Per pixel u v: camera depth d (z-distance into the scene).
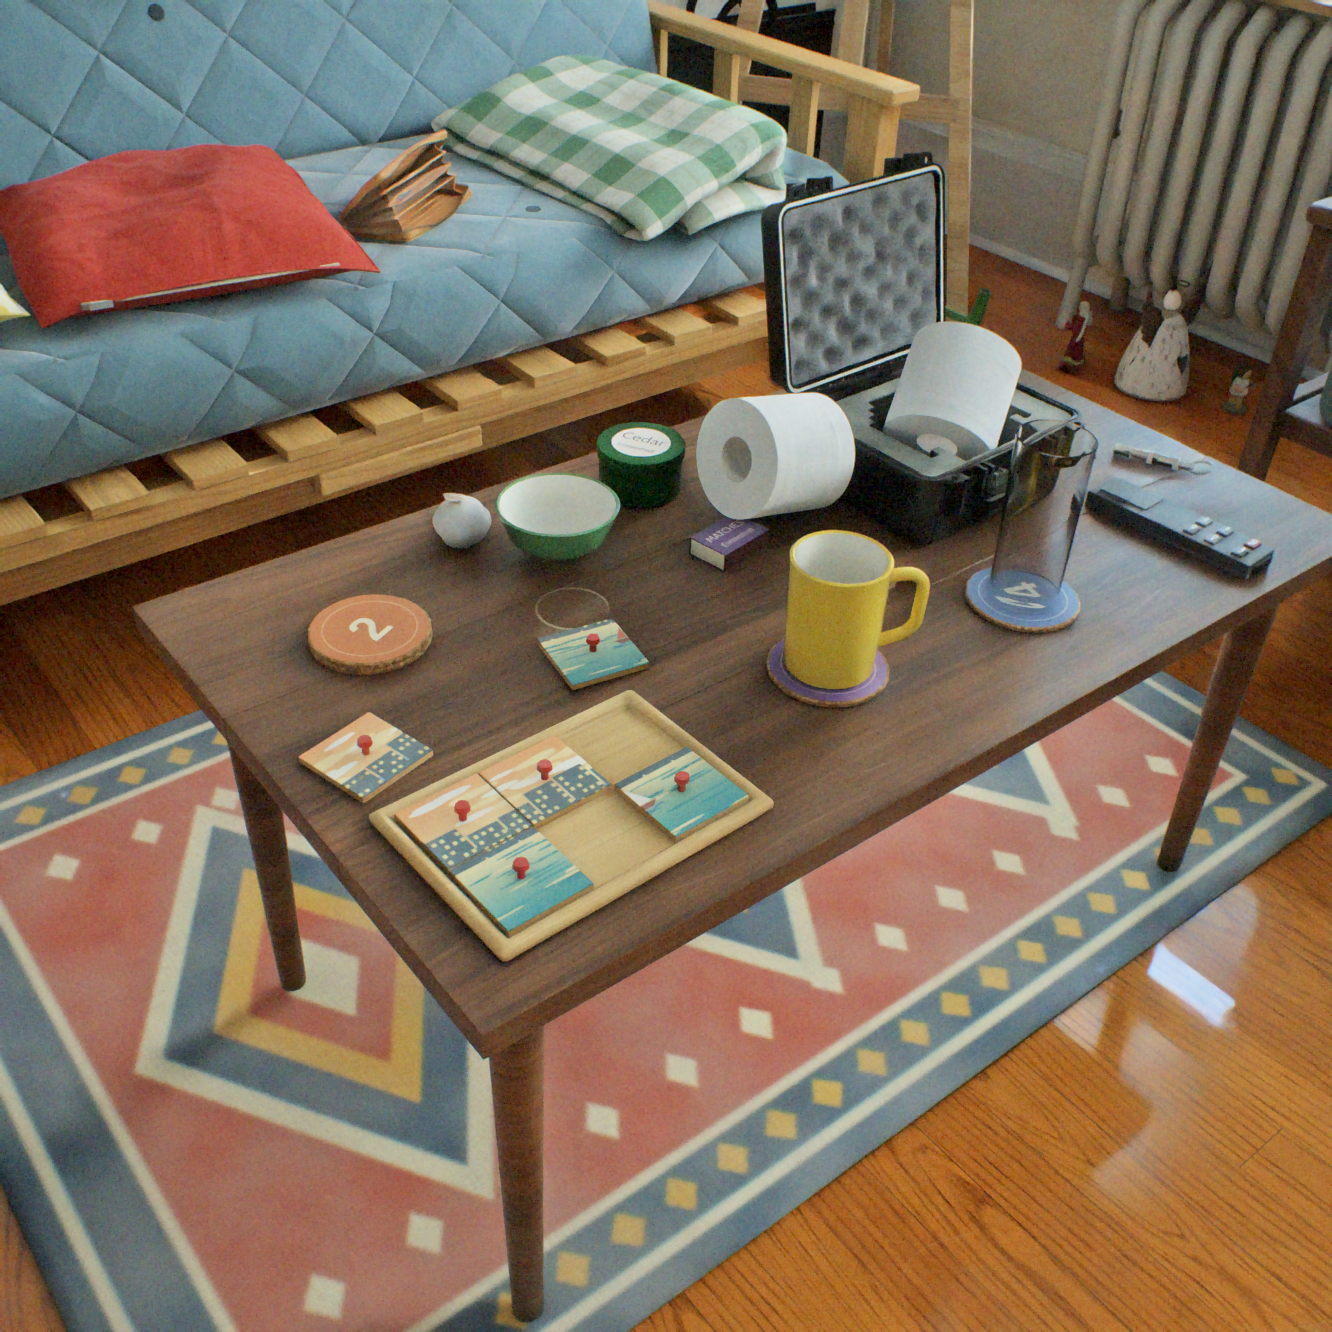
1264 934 1.552
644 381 2.167
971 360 1.307
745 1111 1.345
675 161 2.002
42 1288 1.190
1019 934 1.536
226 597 1.200
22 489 1.618
